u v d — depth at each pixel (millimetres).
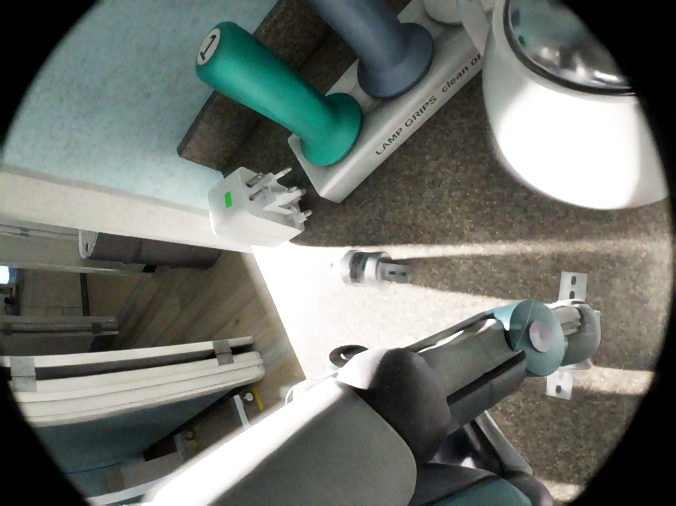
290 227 262
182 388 1214
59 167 285
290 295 285
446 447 59
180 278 2237
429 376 50
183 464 1764
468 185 199
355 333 239
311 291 270
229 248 550
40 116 234
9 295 3392
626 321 139
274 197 235
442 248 205
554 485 146
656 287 130
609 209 109
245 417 1485
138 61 247
